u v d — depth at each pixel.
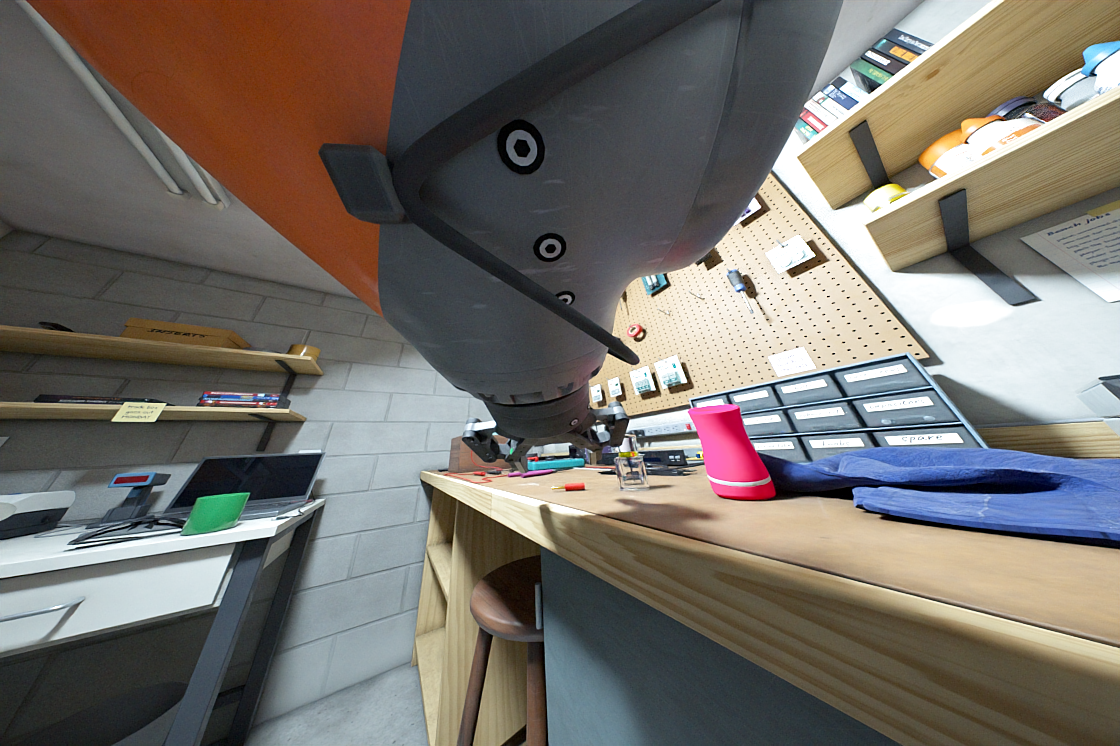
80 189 0.847
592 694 0.218
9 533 0.638
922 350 0.482
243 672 0.812
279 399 0.996
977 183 0.356
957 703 0.066
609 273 0.081
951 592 0.082
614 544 0.169
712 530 0.153
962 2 0.530
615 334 1.236
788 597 0.096
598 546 0.181
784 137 0.057
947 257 0.491
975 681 0.065
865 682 0.078
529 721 0.386
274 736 0.751
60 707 0.663
